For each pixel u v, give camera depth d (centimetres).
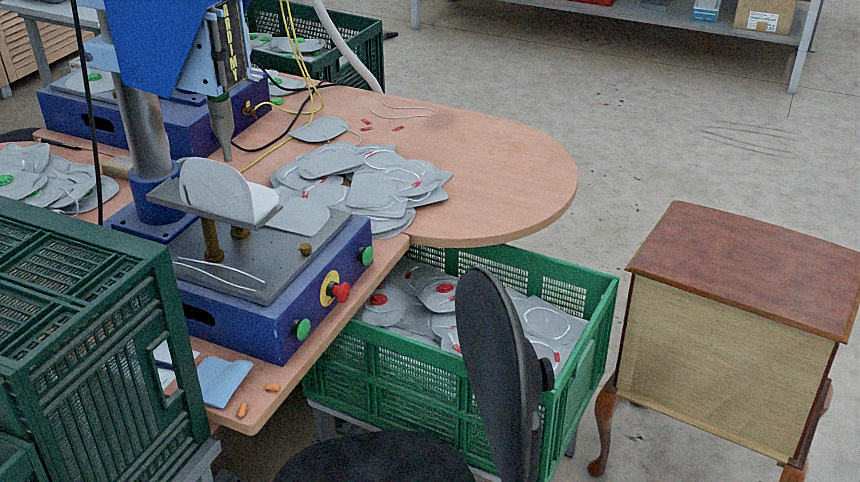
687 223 193.6
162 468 133.9
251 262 153.1
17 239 123.8
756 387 181.3
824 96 403.3
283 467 171.7
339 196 188.4
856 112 389.5
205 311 160.2
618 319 271.4
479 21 485.2
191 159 142.5
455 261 205.3
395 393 181.3
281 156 210.0
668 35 466.6
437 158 208.8
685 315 181.9
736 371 182.0
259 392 143.9
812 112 389.7
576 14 493.6
